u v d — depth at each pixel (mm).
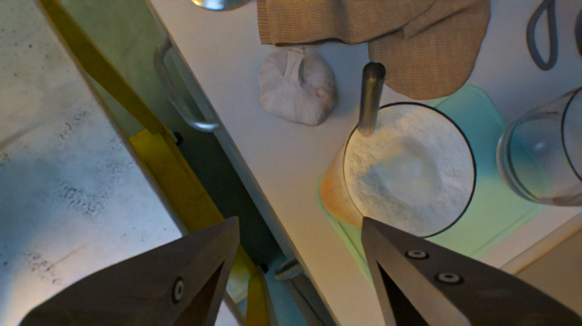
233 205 1203
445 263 96
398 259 106
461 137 204
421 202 195
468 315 72
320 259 315
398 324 110
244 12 336
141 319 74
